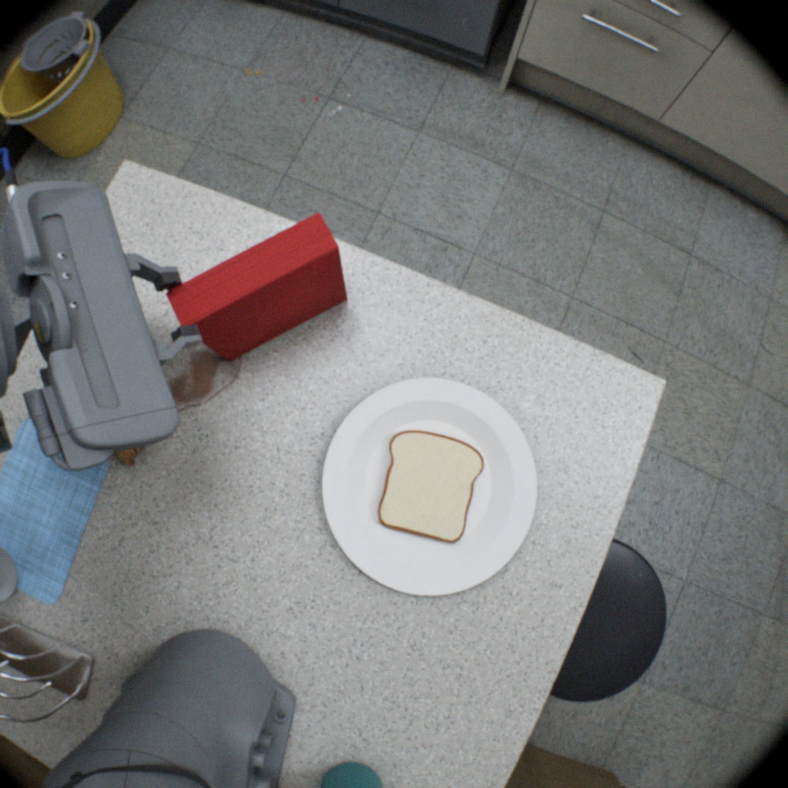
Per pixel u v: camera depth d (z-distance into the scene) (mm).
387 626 458
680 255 1290
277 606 460
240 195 1298
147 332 323
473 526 469
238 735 358
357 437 466
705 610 1171
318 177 1306
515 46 1163
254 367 488
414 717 447
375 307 497
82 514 466
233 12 1382
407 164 1313
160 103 1337
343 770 426
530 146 1325
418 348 492
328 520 453
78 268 294
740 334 1263
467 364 490
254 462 476
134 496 471
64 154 1286
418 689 451
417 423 481
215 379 486
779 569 1183
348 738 444
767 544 1192
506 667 454
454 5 1123
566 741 1129
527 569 466
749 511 1203
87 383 283
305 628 457
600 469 478
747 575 1182
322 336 493
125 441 294
